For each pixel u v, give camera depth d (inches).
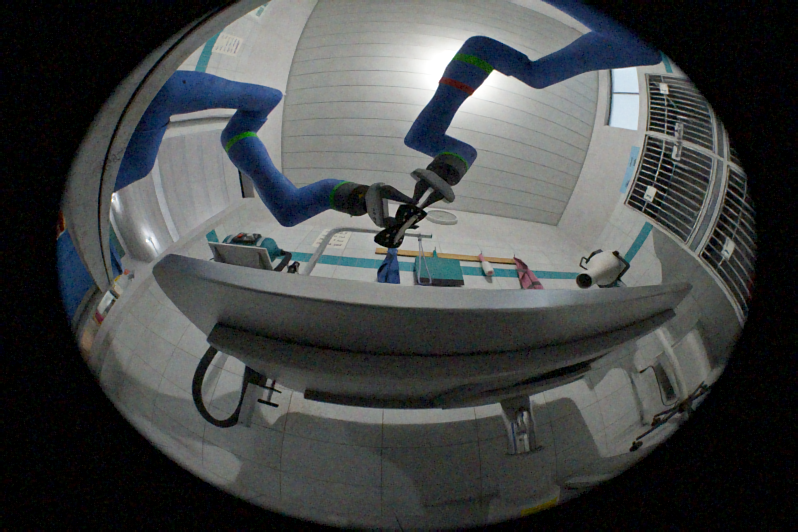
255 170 18.12
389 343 5.91
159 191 78.40
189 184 83.66
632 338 6.65
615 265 27.23
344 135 65.87
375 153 71.38
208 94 7.14
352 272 43.81
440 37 37.16
